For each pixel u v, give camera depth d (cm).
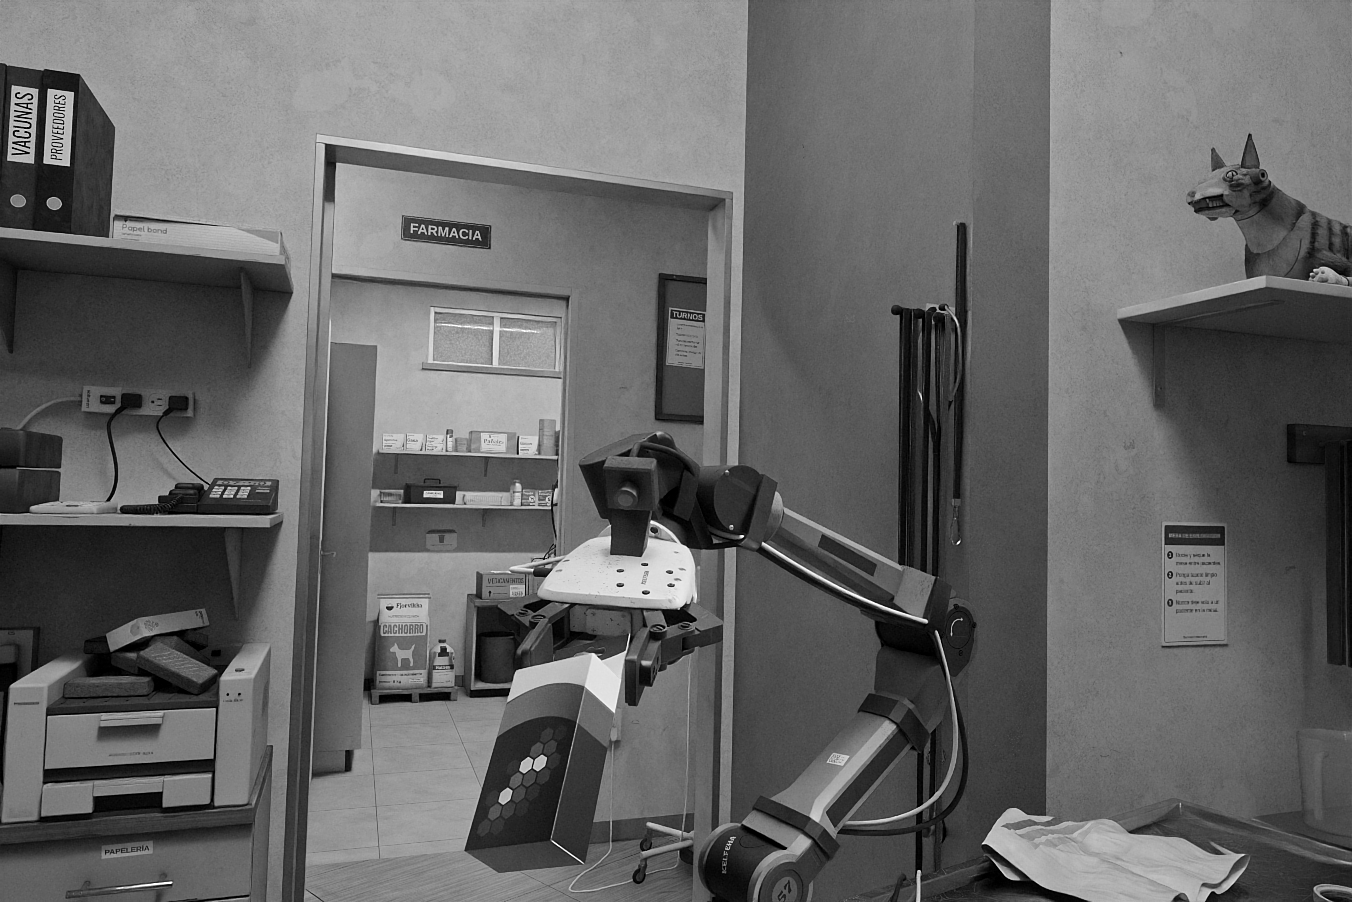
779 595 207.8
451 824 366.9
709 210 245.0
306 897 299.0
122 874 152.6
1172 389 159.4
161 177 193.1
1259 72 169.0
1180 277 160.9
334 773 427.9
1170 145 161.3
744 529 75.6
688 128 232.2
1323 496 170.3
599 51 225.4
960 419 146.0
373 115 207.5
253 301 197.2
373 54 208.0
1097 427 153.8
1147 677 155.2
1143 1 160.6
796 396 203.7
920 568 147.8
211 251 170.2
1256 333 165.1
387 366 613.2
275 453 198.2
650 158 228.6
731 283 234.5
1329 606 164.5
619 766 355.4
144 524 158.8
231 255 171.2
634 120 227.6
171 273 184.0
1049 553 149.6
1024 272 150.1
